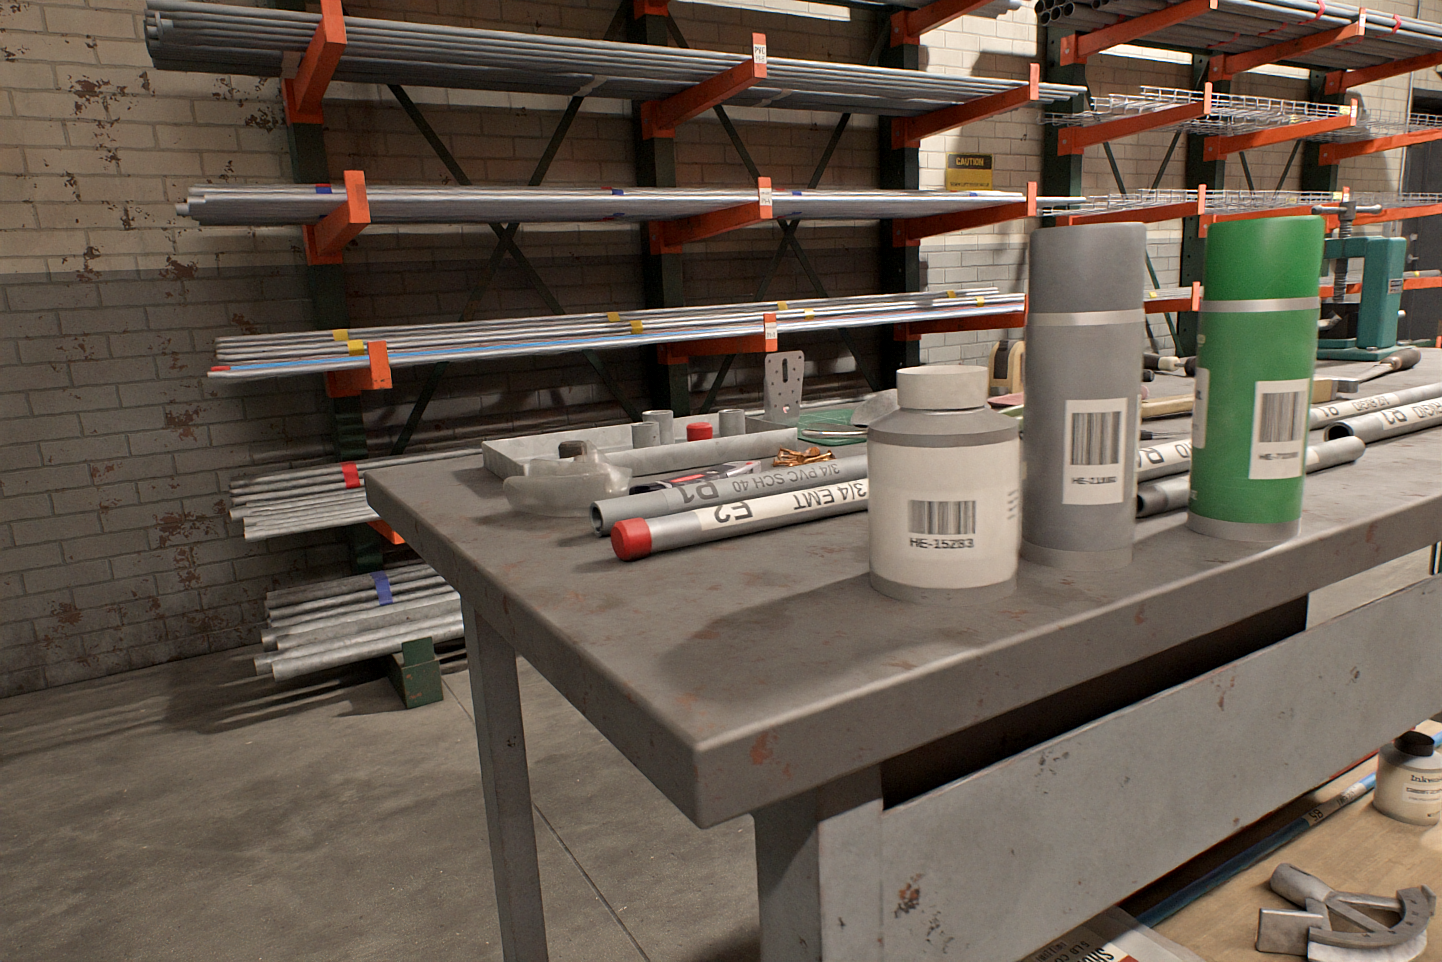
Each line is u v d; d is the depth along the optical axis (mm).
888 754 412
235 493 2558
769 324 2802
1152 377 1388
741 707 387
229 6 2003
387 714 2391
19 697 2628
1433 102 6418
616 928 1537
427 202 2307
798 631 468
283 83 2605
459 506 797
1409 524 646
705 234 3012
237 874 1742
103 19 2495
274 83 2726
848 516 692
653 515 679
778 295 3767
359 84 2843
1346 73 5279
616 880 1663
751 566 581
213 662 2814
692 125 3445
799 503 663
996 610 482
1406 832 1362
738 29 3479
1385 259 1493
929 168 4070
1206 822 646
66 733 2381
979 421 482
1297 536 582
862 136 3855
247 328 2794
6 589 2589
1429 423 896
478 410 3202
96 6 2483
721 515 632
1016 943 553
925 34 3938
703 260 3562
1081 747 555
